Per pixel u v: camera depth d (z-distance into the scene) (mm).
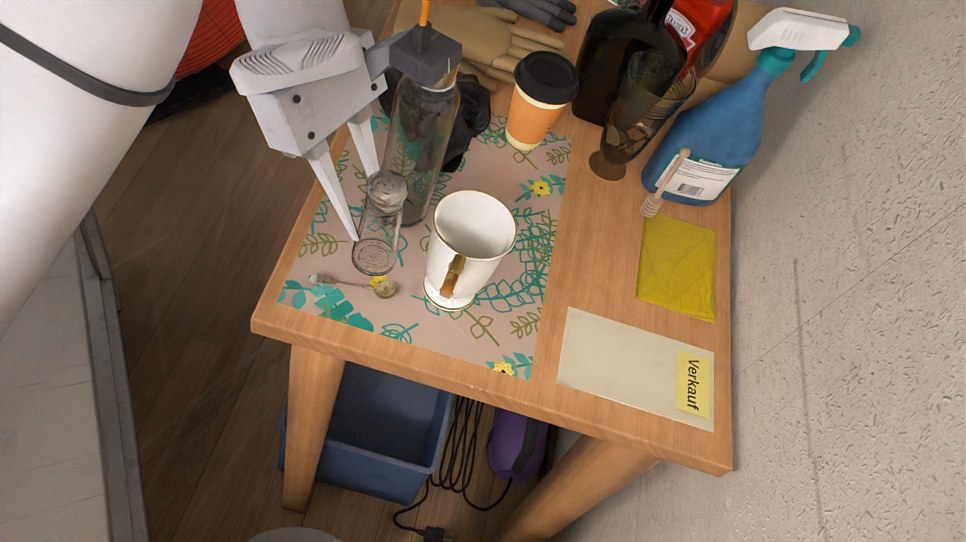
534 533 1190
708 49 1026
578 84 891
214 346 1527
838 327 696
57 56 199
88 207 253
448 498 1466
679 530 877
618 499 1090
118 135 227
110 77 208
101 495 720
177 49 230
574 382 785
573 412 768
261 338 1559
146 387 1451
